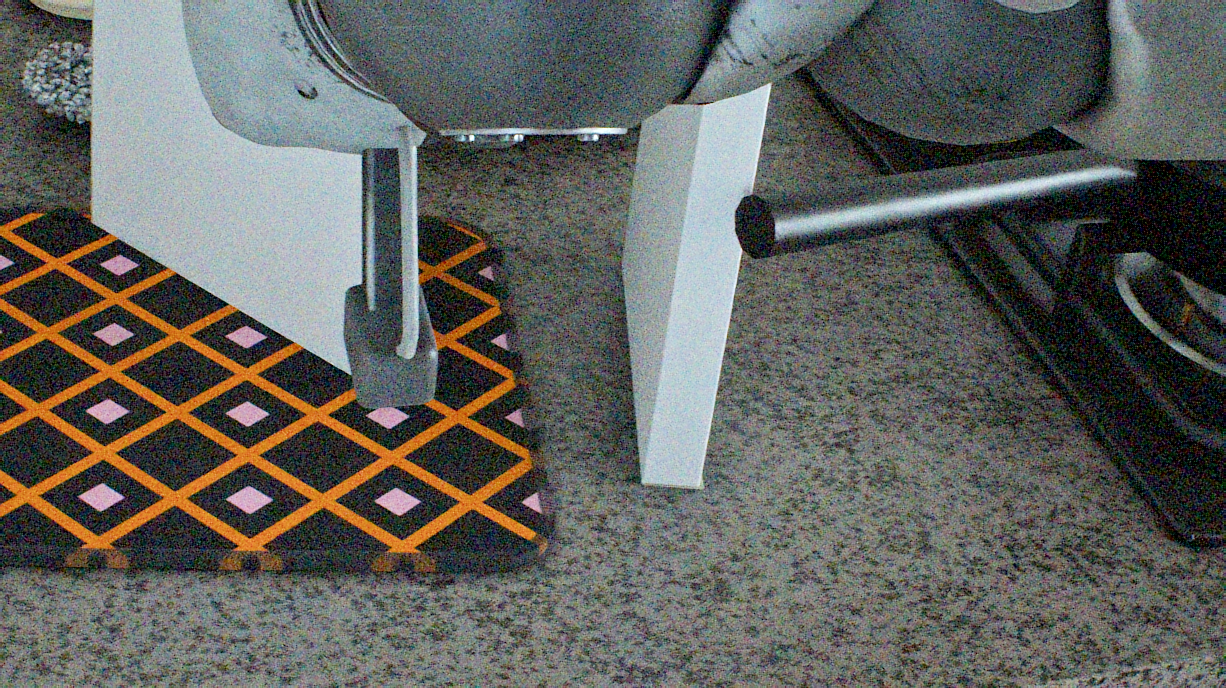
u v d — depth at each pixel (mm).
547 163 863
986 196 661
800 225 616
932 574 661
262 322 726
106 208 761
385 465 667
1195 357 782
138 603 602
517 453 681
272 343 718
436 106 343
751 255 621
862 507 687
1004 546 678
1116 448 725
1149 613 656
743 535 667
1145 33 342
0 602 593
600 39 329
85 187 802
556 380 728
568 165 863
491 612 620
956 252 832
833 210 623
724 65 347
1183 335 790
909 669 620
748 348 761
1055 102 356
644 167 749
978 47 343
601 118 345
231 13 444
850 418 731
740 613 633
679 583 642
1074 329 790
